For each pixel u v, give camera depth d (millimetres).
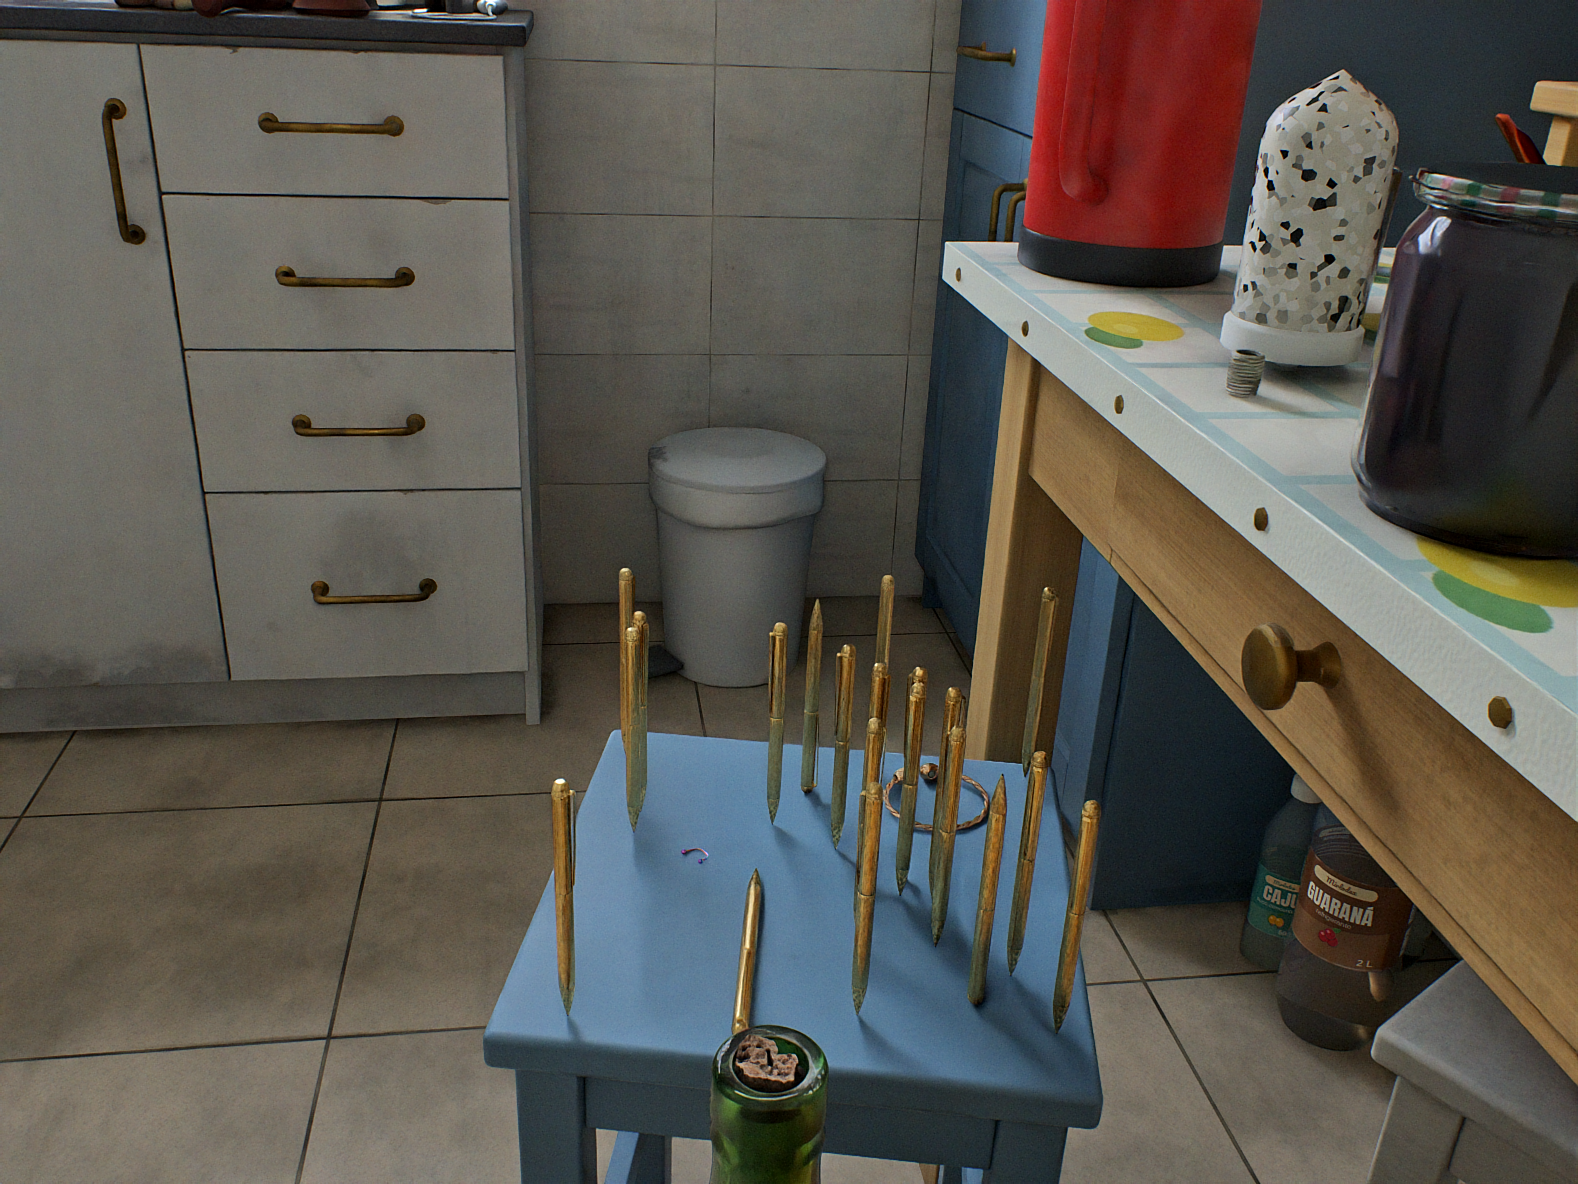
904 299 2032
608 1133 1189
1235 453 506
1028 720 877
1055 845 829
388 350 1569
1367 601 419
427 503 1645
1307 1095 1263
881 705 746
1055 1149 674
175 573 1635
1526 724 349
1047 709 939
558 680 1928
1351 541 430
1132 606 1359
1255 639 507
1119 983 1394
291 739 1756
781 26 1850
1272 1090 1267
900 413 2106
